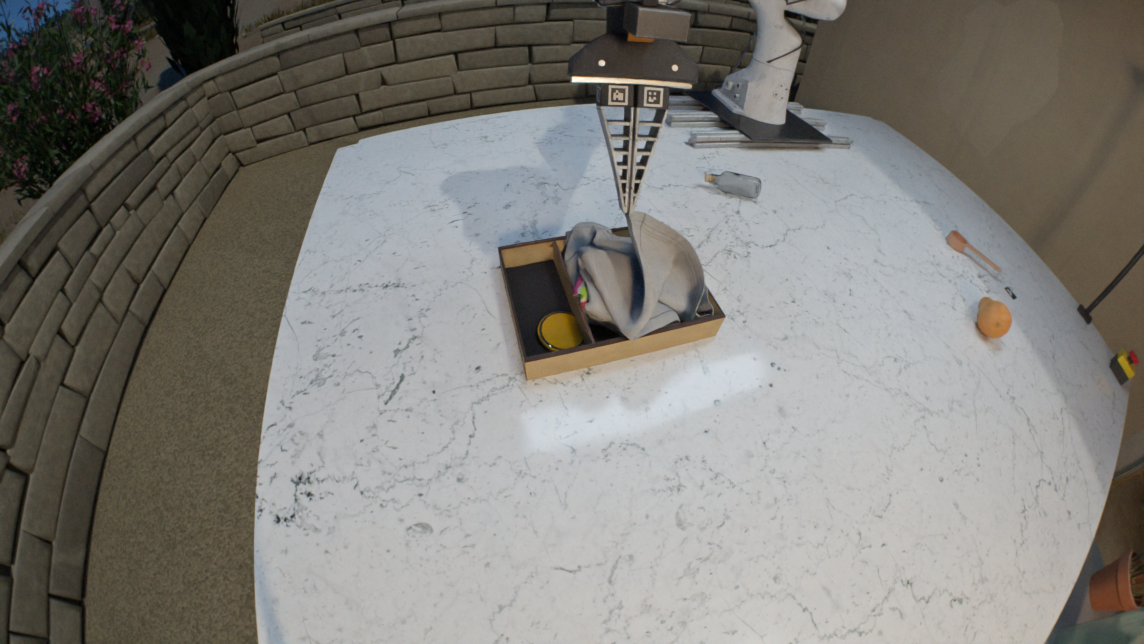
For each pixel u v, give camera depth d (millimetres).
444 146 737
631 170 359
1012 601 170
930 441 323
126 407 1164
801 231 569
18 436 522
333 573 261
